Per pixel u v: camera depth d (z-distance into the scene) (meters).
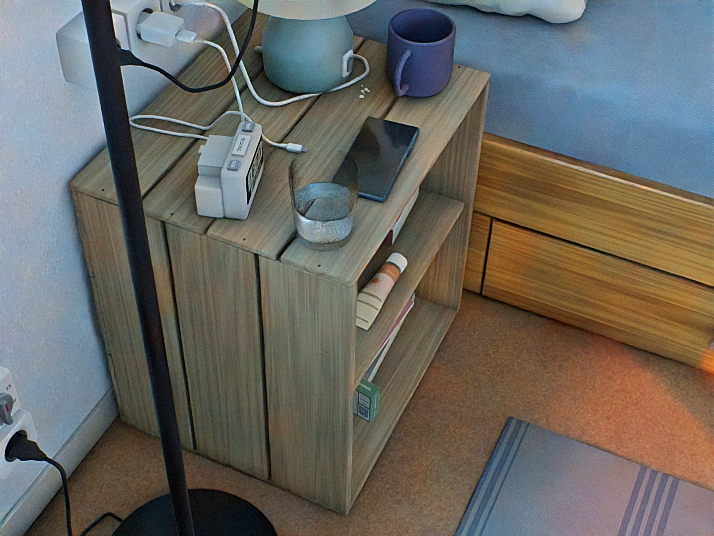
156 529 1.483
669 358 1.738
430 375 1.719
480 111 1.517
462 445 1.624
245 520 1.497
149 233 1.297
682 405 1.688
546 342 1.774
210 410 1.503
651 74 1.507
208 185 1.235
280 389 1.393
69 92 1.281
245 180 1.224
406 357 1.733
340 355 1.290
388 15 1.602
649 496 1.561
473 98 1.443
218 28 1.571
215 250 1.263
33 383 1.413
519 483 1.572
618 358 1.753
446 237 1.707
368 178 1.307
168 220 1.265
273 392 1.405
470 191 1.622
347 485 1.477
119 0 1.271
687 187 1.541
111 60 0.870
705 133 1.468
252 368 1.390
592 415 1.670
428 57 1.380
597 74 1.515
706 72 1.519
